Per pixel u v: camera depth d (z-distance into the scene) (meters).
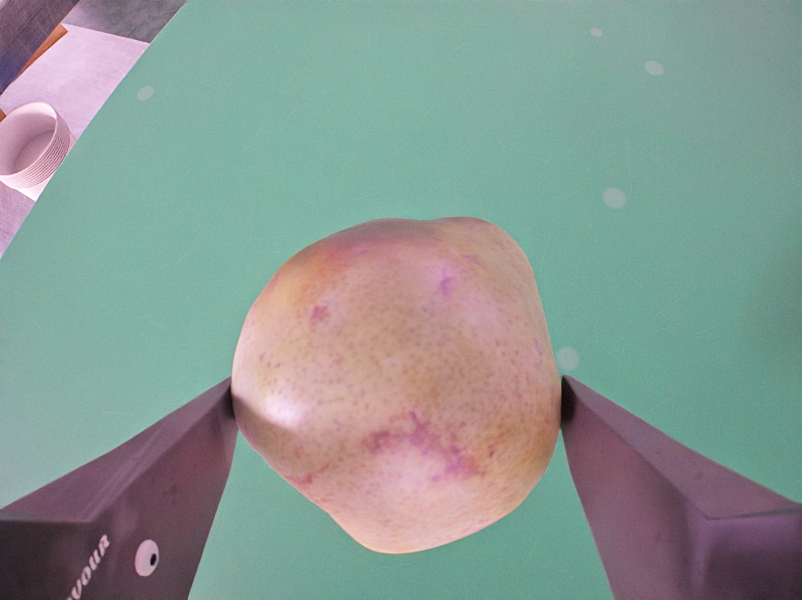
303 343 0.099
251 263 0.225
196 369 0.211
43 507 0.070
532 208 0.230
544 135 0.242
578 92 0.250
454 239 0.119
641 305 0.214
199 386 0.209
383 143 0.243
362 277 0.103
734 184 0.231
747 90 0.250
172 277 0.225
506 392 0.099
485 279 0.109
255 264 0.225
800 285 0.214
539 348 0.110
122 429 0.204
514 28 0.264
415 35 0.264
